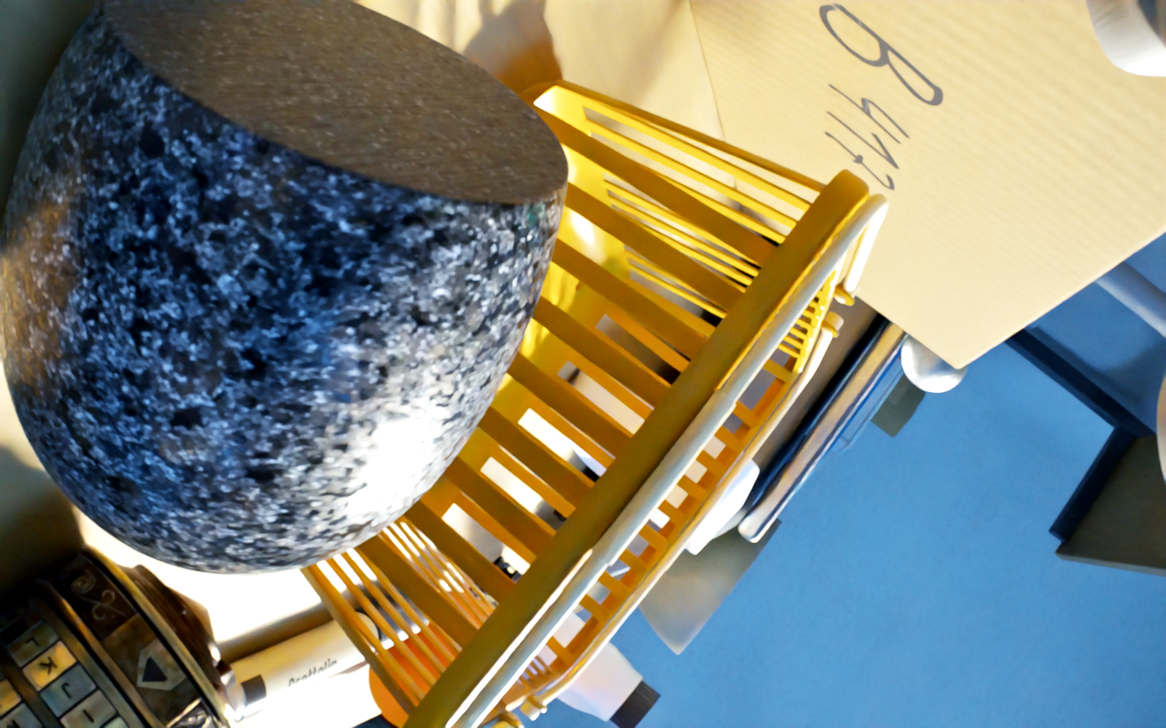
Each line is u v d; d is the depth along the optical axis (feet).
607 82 0.762
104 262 0.238
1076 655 5.494
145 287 0.238
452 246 0.265
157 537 0.294
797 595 5.989
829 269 0.495
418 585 0.509
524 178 0.300
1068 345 3.970
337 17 0.348
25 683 0.417
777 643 5.963
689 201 0.541
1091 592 5.543
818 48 0.687
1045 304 0.829
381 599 0.655
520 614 0.476
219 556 0.306
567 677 0.955
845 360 1.646
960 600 5.744
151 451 0.263
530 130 0.346
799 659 5.914
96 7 0.254
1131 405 3.964
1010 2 0.442
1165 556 2.735
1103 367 3.857
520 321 0.320
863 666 5.813
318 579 0.535
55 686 0.421
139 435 0.260
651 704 1.486
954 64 0.554
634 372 0.516
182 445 0.262
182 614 0.501
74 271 0.242
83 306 0.244
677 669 6.074
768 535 2.895
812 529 6.040
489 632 0.476
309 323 0.251
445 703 0.473
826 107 0.794
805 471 1.590
